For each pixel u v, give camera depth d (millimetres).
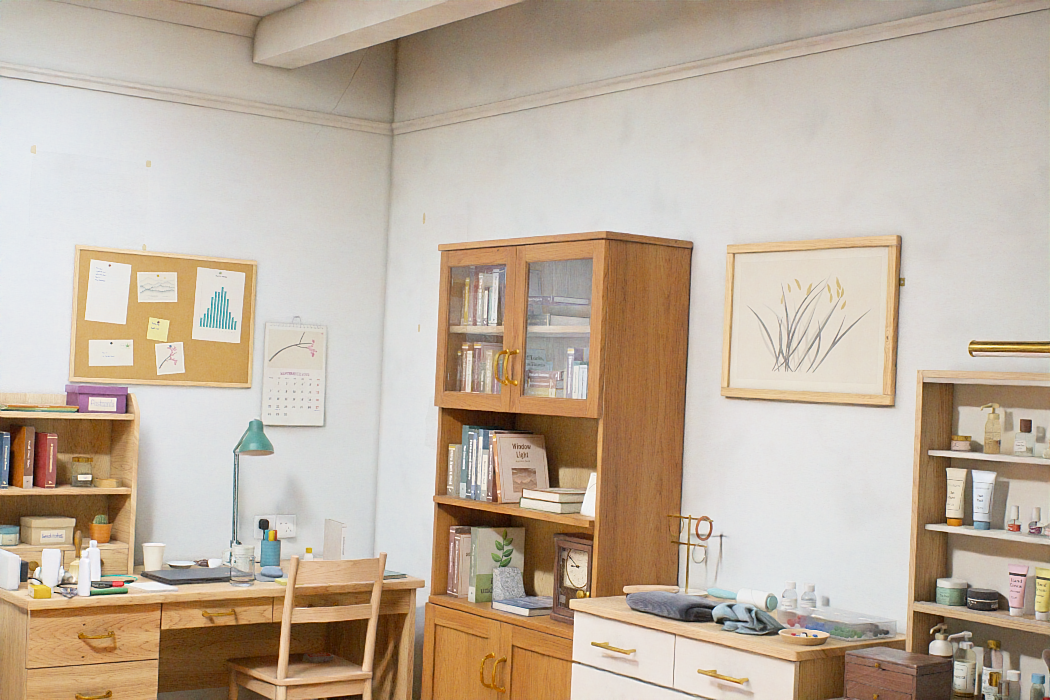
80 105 5119
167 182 5315
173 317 5330
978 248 3668
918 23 3829
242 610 4838
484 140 5378
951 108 3751
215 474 5441
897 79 3892
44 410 4853
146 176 5267
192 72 5367
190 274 5367
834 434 4010
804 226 4130
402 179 5809
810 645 3554
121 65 5206
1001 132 3629
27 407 4817
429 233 5638
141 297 5256
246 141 5500
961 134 3723
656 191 4626
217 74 5426
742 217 4324
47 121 5050
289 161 5608
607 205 4812
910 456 3805
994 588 3567
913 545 3613
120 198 5210
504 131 5283
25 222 5009
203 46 5391
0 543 4809
